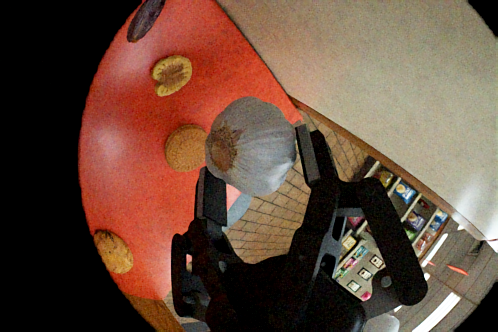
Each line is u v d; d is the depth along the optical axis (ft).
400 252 0.234
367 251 8.679
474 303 3.249
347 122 0.617
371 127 0.518
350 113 0.541
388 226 0.257
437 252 15.149
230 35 0.488
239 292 0.277
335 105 0.569
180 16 0.343
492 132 0.186
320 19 0.276
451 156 0.326
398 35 0.203
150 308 0.670
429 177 0.482
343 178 8.279
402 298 0.200
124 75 0.316
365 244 9.164
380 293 0.234
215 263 0.304
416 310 8.792
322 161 0.361
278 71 0.642
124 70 0.308
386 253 0.240
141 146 0.464
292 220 7.098
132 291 0.597
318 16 0.271
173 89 0.425
